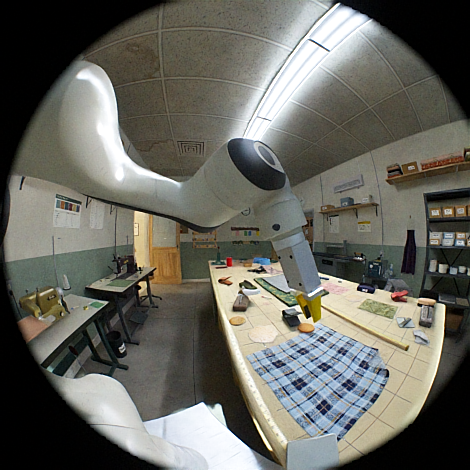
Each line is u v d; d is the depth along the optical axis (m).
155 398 0.453
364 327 0.421
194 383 0.741
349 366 0.262
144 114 1.132
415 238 1.208
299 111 1.356
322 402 0.163
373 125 1.174
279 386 0.252
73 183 0.054
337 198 2.828
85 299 0.594
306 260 0.219
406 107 0.532
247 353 0.410
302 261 0.217
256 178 0.147
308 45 0.377
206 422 0.168
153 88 0.783
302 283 0.213
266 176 0.152
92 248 1.046
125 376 0.527
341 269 2.485
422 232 1.085
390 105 0.678
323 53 0.418
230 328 0.571
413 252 1.199
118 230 1.697
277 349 0.424
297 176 3.613
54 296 0.257
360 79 0.569
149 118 1.241
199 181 0.170
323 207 2.999
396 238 1.554
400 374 0.118
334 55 0.417
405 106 0.530
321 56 0.459
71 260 0.665
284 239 0.225
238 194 0.160
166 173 3.155
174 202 0.183
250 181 0.146
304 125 1.625
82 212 0.848
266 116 1.451
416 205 1.161
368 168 1.958
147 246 3.092
